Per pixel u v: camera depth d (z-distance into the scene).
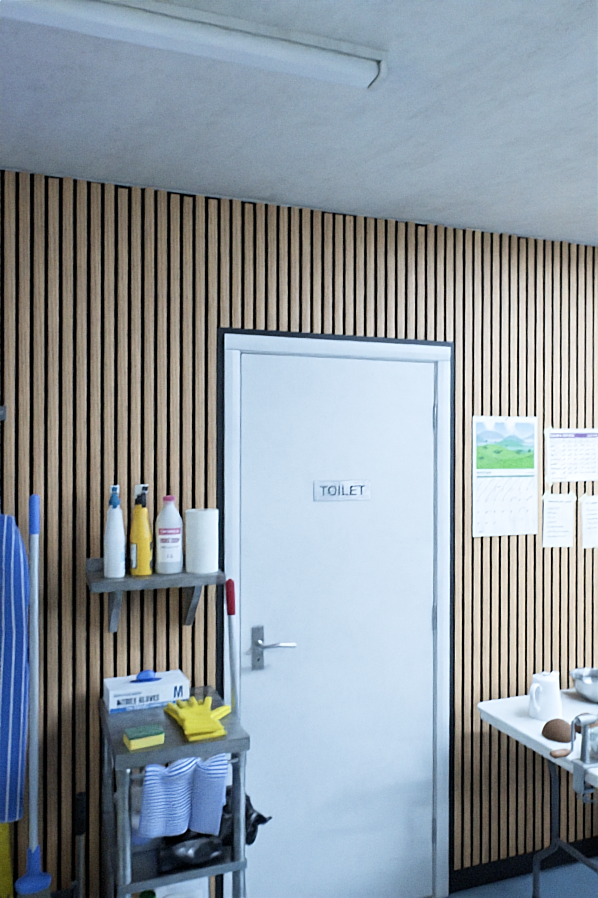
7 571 2.035
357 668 2.584
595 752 2.178
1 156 2.081
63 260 2.221
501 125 1.872
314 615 2.525
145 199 2.310
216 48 1.403
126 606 2.291
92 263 2.252
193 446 2.379
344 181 2.271
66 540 2.225
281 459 2.480
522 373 2.836
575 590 2.946
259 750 2.453
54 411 2.212
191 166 2.152
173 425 2.343
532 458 2.846
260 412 2.453
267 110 1.792
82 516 2.242
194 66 1.585
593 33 1.455
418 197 2.416
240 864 1.961
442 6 1.367
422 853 2.681
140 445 2.317
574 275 2.927
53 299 2.211
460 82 1.652
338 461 2.557
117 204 2.291
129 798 1.859
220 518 2.396
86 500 2.258
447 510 2.699
